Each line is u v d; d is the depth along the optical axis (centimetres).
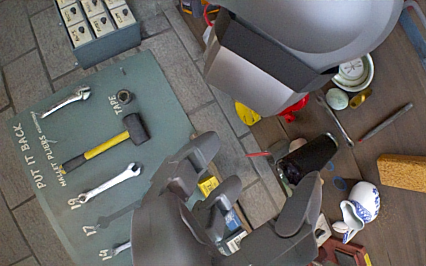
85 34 62.4
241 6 6.4
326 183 56.5
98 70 76.5
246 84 9.2
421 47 29.1
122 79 76.2
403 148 31.3
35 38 72.5
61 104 66.9
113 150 71.9
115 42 69.9
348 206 43.7
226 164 81.9
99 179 69.3
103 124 72.4
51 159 66.5
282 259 9.4
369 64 30.0
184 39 86.1
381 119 33.5
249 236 11.5
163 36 84.2
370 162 39.7
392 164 32.1
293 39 6.5
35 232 62.6
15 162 64.6
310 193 11.7
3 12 70.0
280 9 5.6
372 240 46.9
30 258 60.4
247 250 10.4
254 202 82.0
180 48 85.0
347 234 41.0
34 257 61.0
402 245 37.6
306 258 10.0
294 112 55.9
